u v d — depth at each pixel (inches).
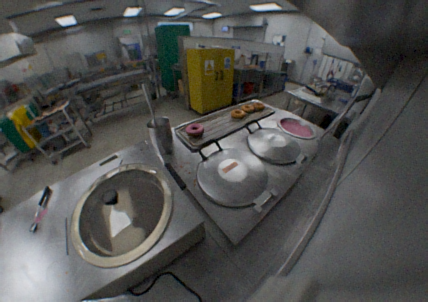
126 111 117.23
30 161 66.08
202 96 92.75
